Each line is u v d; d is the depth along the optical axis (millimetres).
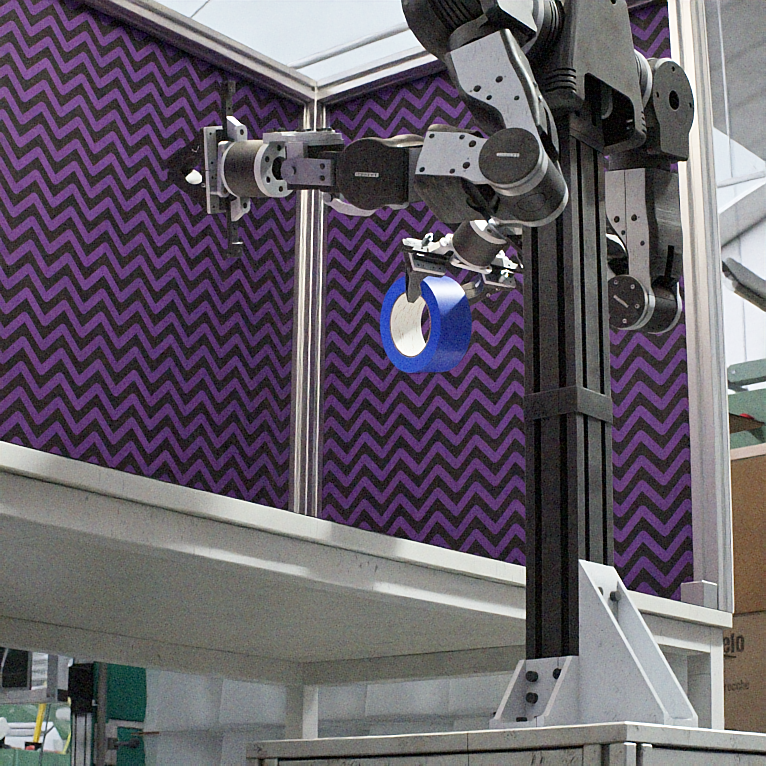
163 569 1917
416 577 1855
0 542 1778
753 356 11788
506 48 1593
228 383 2830
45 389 2523
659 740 1346
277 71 3003
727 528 2400
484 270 2069
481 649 2576
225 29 8830
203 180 1737
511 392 2702
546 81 1692
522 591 2003
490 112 1578
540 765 1357
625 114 1804
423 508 2763
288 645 2569
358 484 2860
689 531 2448
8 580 2026
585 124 1743
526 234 1729
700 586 2328
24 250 2532
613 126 1814
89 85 2687
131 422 2648
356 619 2282
